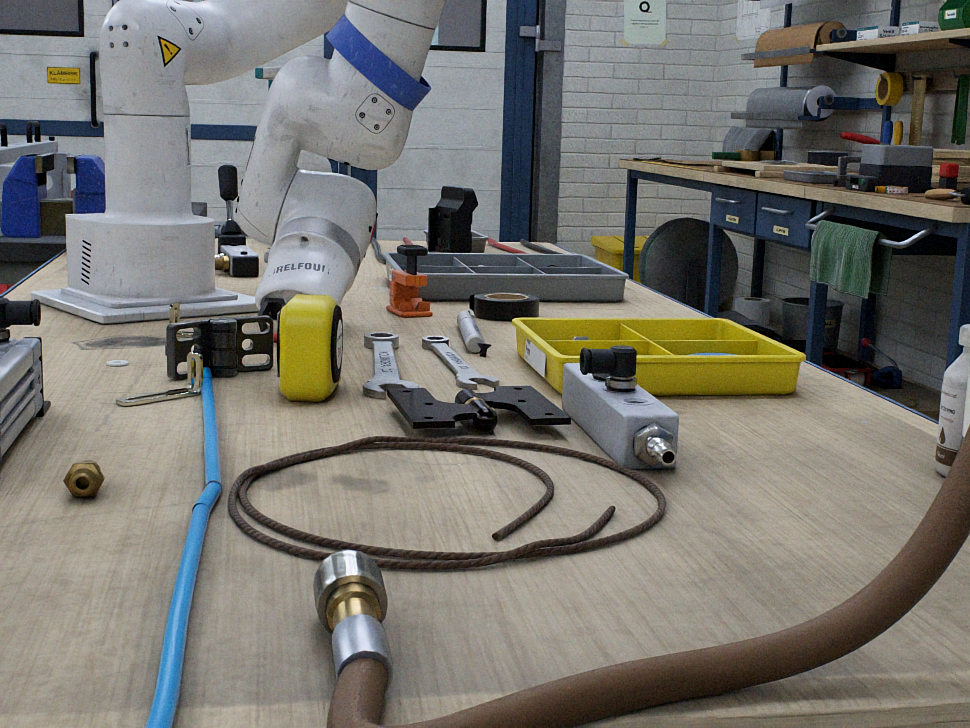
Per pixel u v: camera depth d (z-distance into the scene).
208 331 0.938
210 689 0.435
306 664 0.457
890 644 0.490
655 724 0.426
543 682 0.449
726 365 0.919
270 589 0.528
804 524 0.635
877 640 0.494
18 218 1.676
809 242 3.865
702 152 6.681
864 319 4.882
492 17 6.376
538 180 6.575
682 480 0.706
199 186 6.291
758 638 0.446
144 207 1.208
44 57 6.060
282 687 0.439
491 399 0.830
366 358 1.029
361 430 0.796
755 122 5.503
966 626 0.510
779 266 5.837
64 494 0.647
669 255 5.707
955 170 3.669
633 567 0.567
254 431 0.785
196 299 1.227
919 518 0.650
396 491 0.670
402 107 1.125
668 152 6.650
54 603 0.506
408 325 1.194
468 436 0.789
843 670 0.466
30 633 0.477
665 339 1.083
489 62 6.415
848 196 3.530
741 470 0.730
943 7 3.885
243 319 0.954
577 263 1.568
